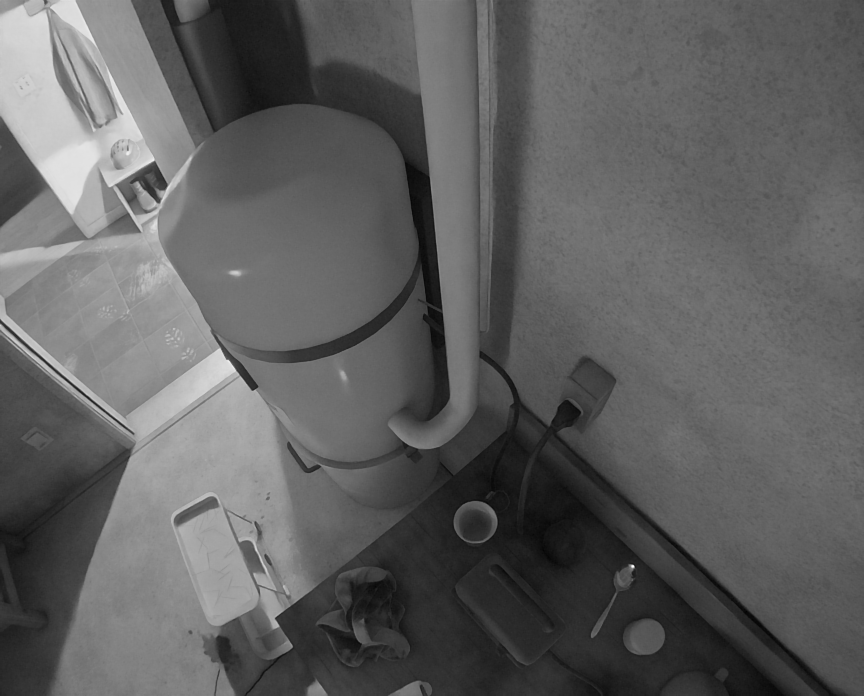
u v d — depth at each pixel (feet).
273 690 4.948
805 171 0.946
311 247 1.713
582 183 1.625
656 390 1.960
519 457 3.351
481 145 1.940
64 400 5.619
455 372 2.435
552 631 2.312
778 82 0.873
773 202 1.071
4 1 6.006
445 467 6.408
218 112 2.293
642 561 2.837
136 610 5.559
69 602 5.621
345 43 2.217
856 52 0.684
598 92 1.323
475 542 2.714
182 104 2.193
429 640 2.726
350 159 1.806
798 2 0.719
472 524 3.118
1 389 4.880
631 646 2.441
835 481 1.339
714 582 2.404
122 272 9.374
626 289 1.767
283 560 5.878
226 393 7.403
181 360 7.867
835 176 0.886
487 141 1.893
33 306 9.209
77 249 10.113
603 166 1.498
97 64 7.952
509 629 2.346
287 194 1.694
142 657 5.193
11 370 4.859
